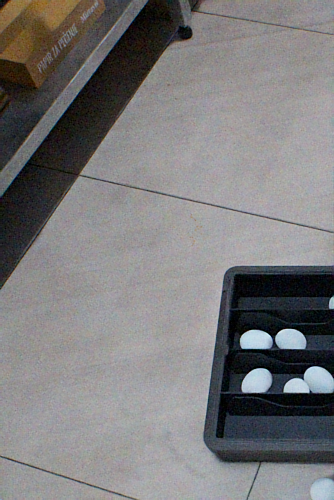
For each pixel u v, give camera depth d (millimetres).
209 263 1151
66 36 1130
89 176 1269
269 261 1150
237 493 935
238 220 1201
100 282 1137
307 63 1426
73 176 1269
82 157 1295
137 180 1259
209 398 921
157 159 1287
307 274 1029
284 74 1409
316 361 995
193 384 1028
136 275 1142
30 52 1071
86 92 1396
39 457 972
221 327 982
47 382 1037
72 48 1153
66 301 1118
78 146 1311
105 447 977
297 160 1274
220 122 1337
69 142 1318
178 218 1208
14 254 1173
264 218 1202
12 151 1024
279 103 1361
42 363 1056
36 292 1129
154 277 1139
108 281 1137
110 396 1021
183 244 1175
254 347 1013
